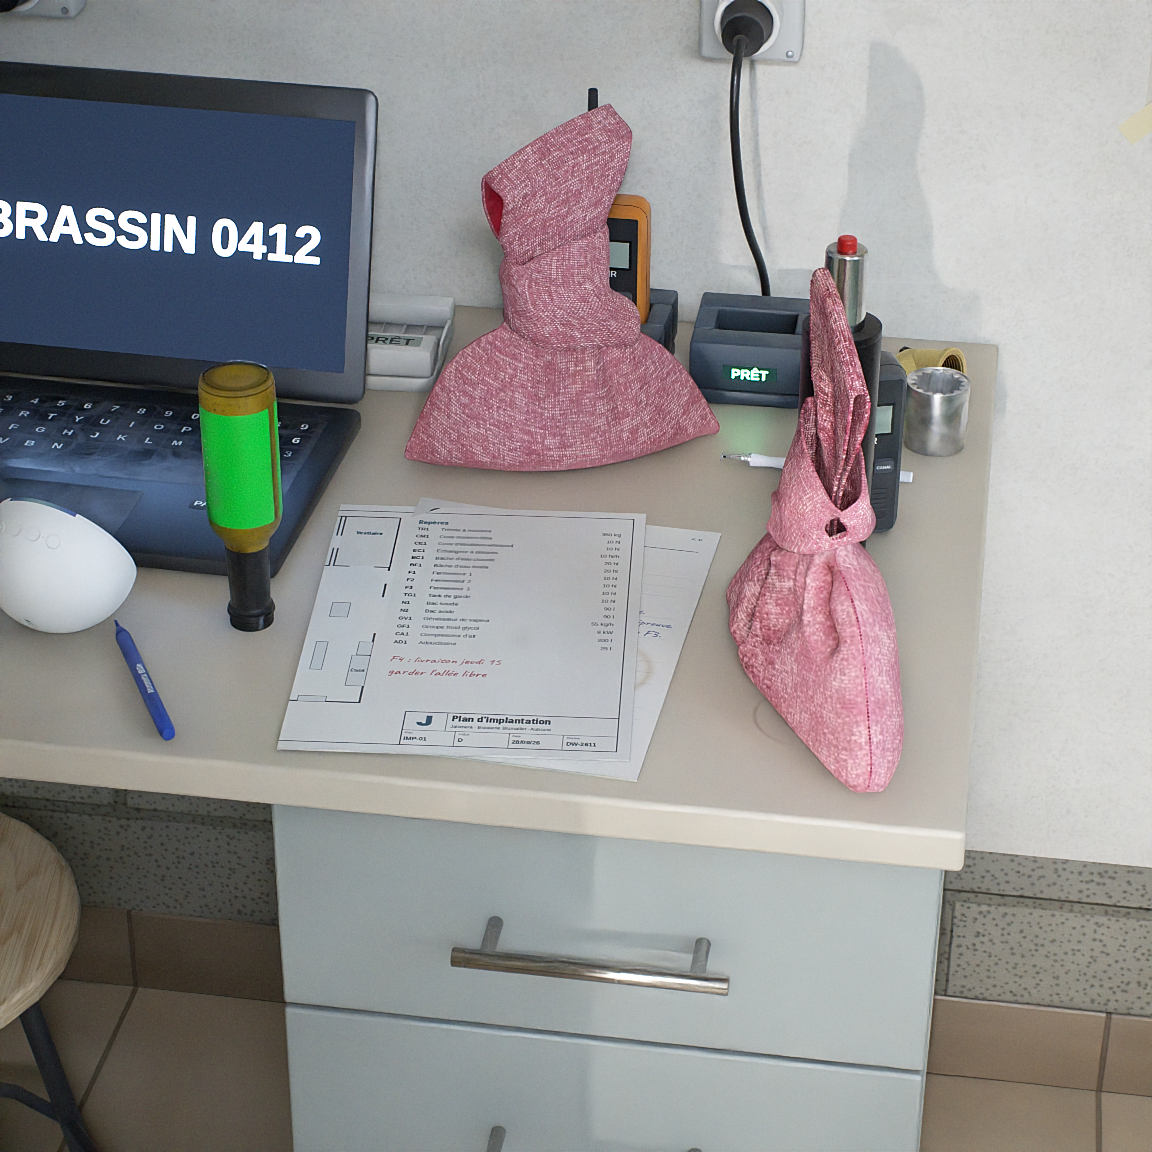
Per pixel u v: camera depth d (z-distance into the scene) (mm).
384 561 1827
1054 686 2283
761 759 1636
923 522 1882
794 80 2051
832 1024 1689
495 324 2147
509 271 1875
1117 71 2009
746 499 1909
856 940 1654
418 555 1834
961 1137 2435
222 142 1965
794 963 1670
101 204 1991
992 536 2220
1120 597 2230
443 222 2156
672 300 2070
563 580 1807
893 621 1637
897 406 1815
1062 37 2003
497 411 1910
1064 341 2124
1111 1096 2482
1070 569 2225
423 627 1756
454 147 2122
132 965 2592
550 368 1901
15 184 1999
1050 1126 2448
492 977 1713
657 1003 1703
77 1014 2572
